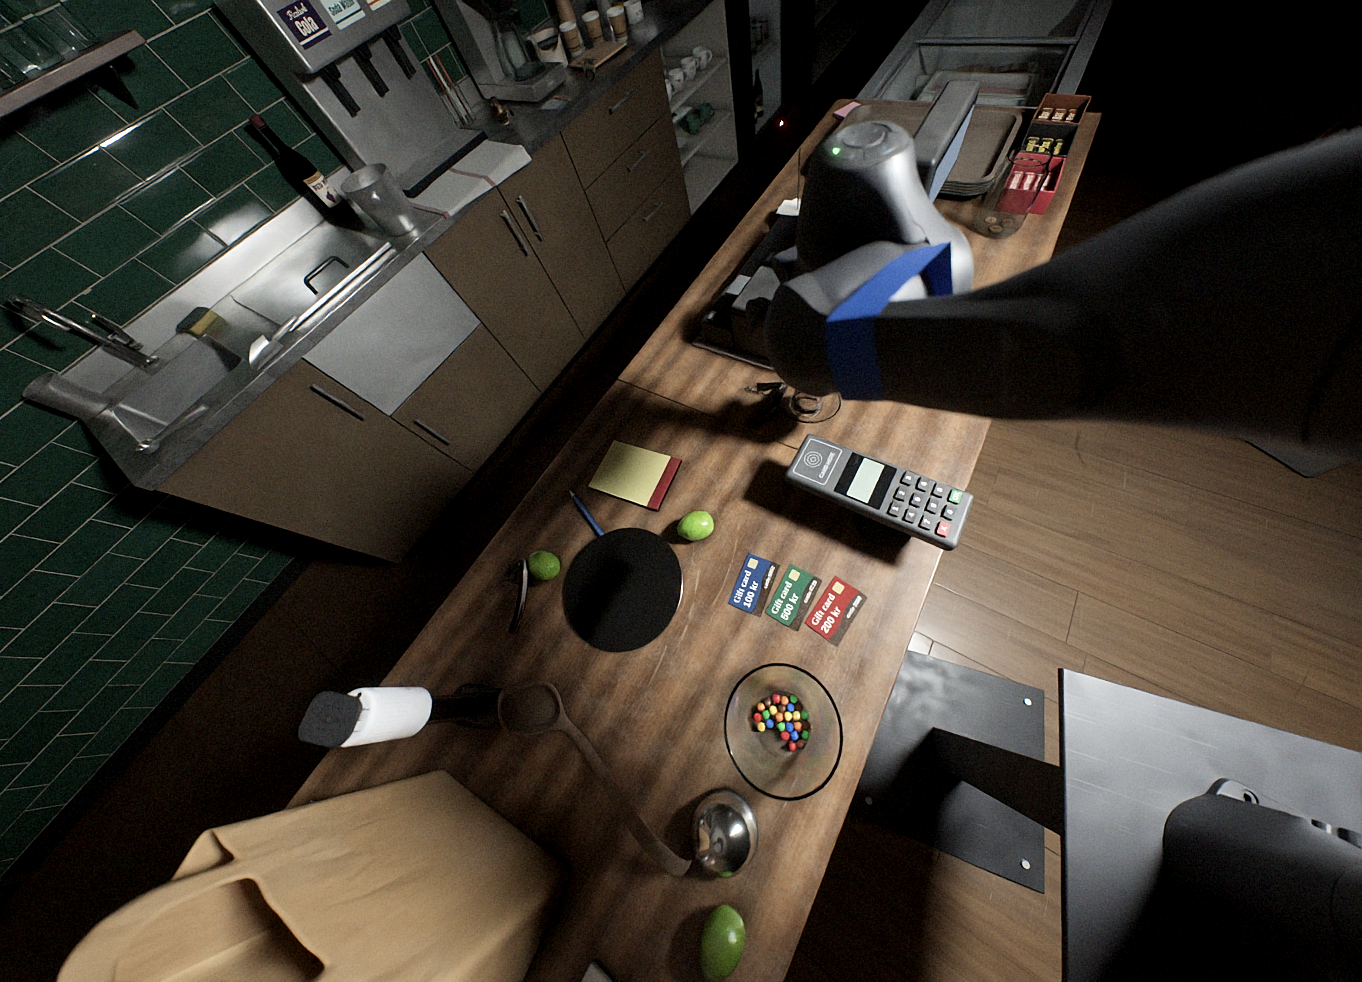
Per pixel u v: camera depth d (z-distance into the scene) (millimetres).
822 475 569
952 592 1388
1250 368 136
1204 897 406
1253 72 2344
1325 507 1307
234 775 1529
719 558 629
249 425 1139
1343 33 2345
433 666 631
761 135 2643
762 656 557
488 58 1582
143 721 1608
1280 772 454
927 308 212
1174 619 1246
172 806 1517
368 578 1823
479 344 1629
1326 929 317
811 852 457
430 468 1658
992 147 926
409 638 1658
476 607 663
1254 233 129
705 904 453
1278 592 1230
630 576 632
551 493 738
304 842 359
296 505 1310
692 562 634
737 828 444
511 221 1503
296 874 329
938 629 1346
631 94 1721
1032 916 1022
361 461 1426
